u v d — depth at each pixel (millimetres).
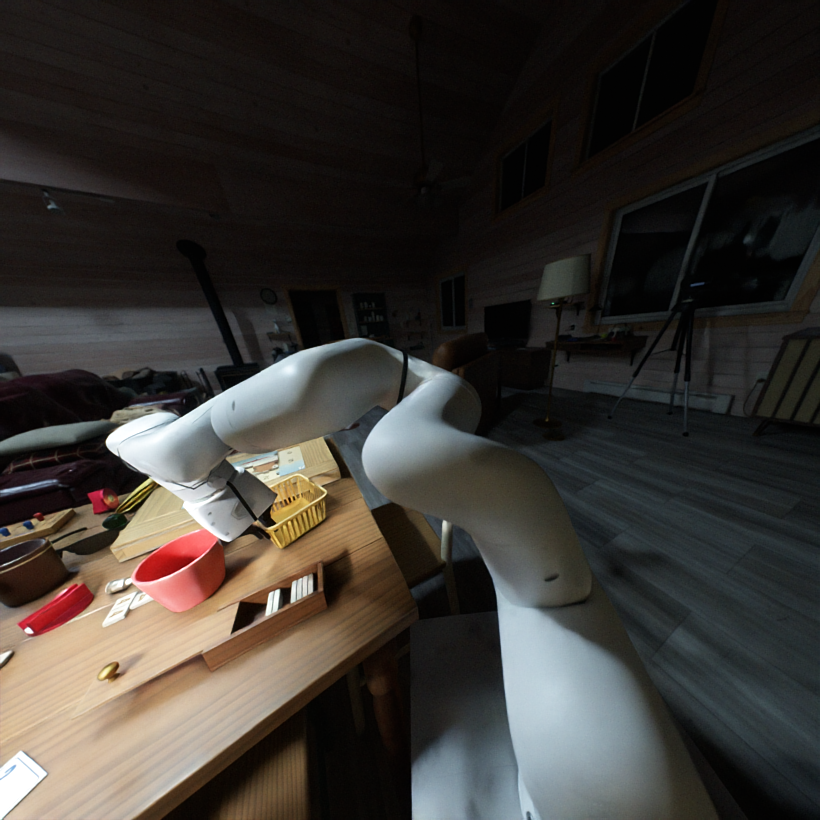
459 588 1206
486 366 2344
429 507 174
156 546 638
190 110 2944
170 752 341
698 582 1186
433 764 416
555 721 157
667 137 2574
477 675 494
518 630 200
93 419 2677
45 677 437
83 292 4128
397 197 4366
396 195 4343
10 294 3892
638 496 1669
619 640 187
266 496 520
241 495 479
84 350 4269
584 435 2460
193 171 3300
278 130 3243
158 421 379
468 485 158
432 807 387
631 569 1244
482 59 3303
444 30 3001
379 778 782
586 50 2963
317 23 2698
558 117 3267
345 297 5683
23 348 4044
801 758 787
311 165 3627
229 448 383
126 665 395
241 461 914
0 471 1852
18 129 2798
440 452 158
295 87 2992
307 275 5263
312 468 813
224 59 2724
